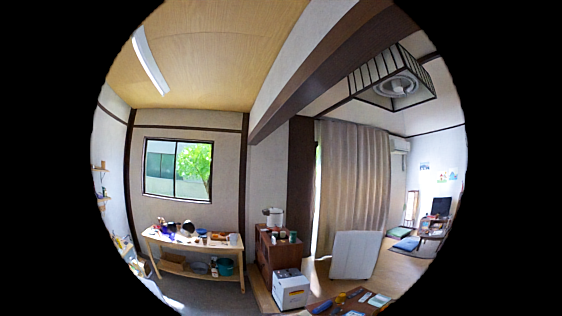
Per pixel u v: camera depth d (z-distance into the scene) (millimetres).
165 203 2070
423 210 2782
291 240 1707
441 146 2444
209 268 2005
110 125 1294
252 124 2148
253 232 2412
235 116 2505
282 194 2599
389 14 218
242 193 2425
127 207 1782
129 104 1777
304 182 2706
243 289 1766
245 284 2010
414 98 817
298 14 737
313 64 601
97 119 825
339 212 2742
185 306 988
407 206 3109
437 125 2300
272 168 2593
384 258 2067
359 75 816
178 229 1982
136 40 564
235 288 1853
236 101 2115
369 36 349
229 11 691
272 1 635
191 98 1944
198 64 1232
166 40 807
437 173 2530
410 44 745
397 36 296
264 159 2572
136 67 981
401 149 3279
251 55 1177
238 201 2397
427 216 2360
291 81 835
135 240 1741
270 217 2201
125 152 1864
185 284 1584
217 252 1763
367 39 365
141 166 1990
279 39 989
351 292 1019
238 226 2355
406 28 234
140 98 1684
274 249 1607
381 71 652
